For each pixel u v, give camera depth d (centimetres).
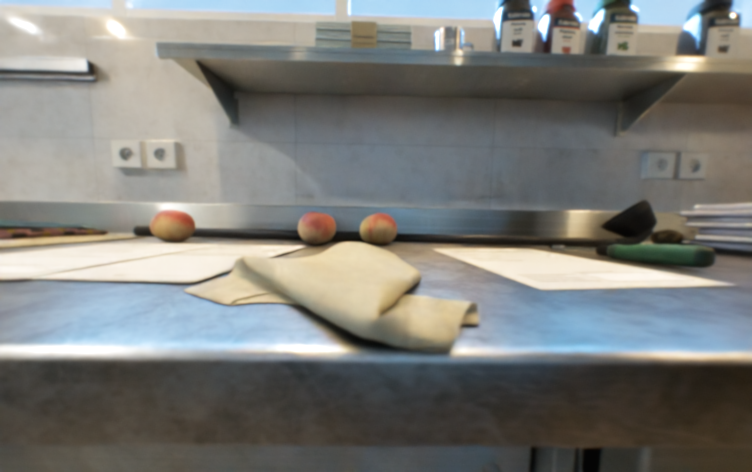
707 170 80.9
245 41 75.4
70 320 14.6
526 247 59.7
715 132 79.9
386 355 11.8
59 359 11.5
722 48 62.5
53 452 21.8
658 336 13.8
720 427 12.3
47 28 74.3
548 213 79.4
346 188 79.8
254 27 75.1
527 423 12.1
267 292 19.9
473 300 19.5
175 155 76.6
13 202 76.8
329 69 64.0
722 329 14.9
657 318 16.5
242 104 77.1
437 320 12.1
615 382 12.0
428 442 12.1
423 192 80.3
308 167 79.0
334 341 12.6
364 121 78.0
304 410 11.9
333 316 13.3
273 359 11.7
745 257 48.3
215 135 77.8
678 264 35.0
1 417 11.7
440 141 78.9
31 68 72.5
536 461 22.2
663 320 16.1
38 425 11.8
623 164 80.4
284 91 75.6
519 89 72.1
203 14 76.5
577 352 12.1
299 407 11.9
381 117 78.0
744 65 58.9
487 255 43.9
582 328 14.7
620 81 67.1
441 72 64.4
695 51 64.8
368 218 57.1
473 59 57.9
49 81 75.7
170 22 74.7
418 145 78.9
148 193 79.1
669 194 81.4
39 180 78.2
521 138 79.2
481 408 12.0
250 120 77.5
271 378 11.7
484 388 11.9
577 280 26.4
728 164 80.8
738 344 13.1
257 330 13.7
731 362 12.0
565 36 63.5
